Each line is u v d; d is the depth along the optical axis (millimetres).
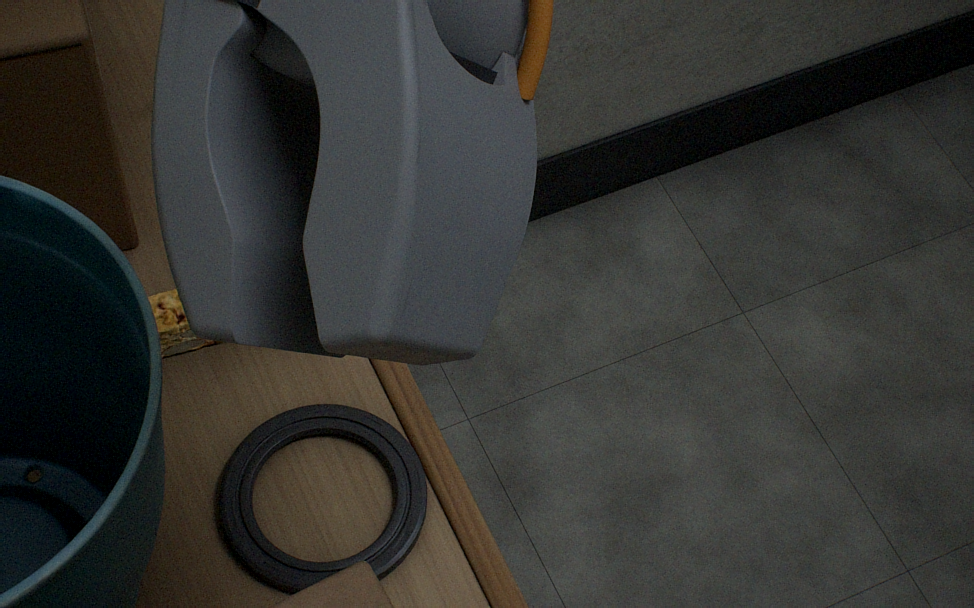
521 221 435
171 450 699
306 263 385
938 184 1724
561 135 1576
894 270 1662
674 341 1605
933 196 1715
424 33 382
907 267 1665
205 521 682
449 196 392
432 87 382
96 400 645
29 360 648
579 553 1479
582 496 1510
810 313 1630
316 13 383
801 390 1581
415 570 675
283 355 727
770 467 1535
